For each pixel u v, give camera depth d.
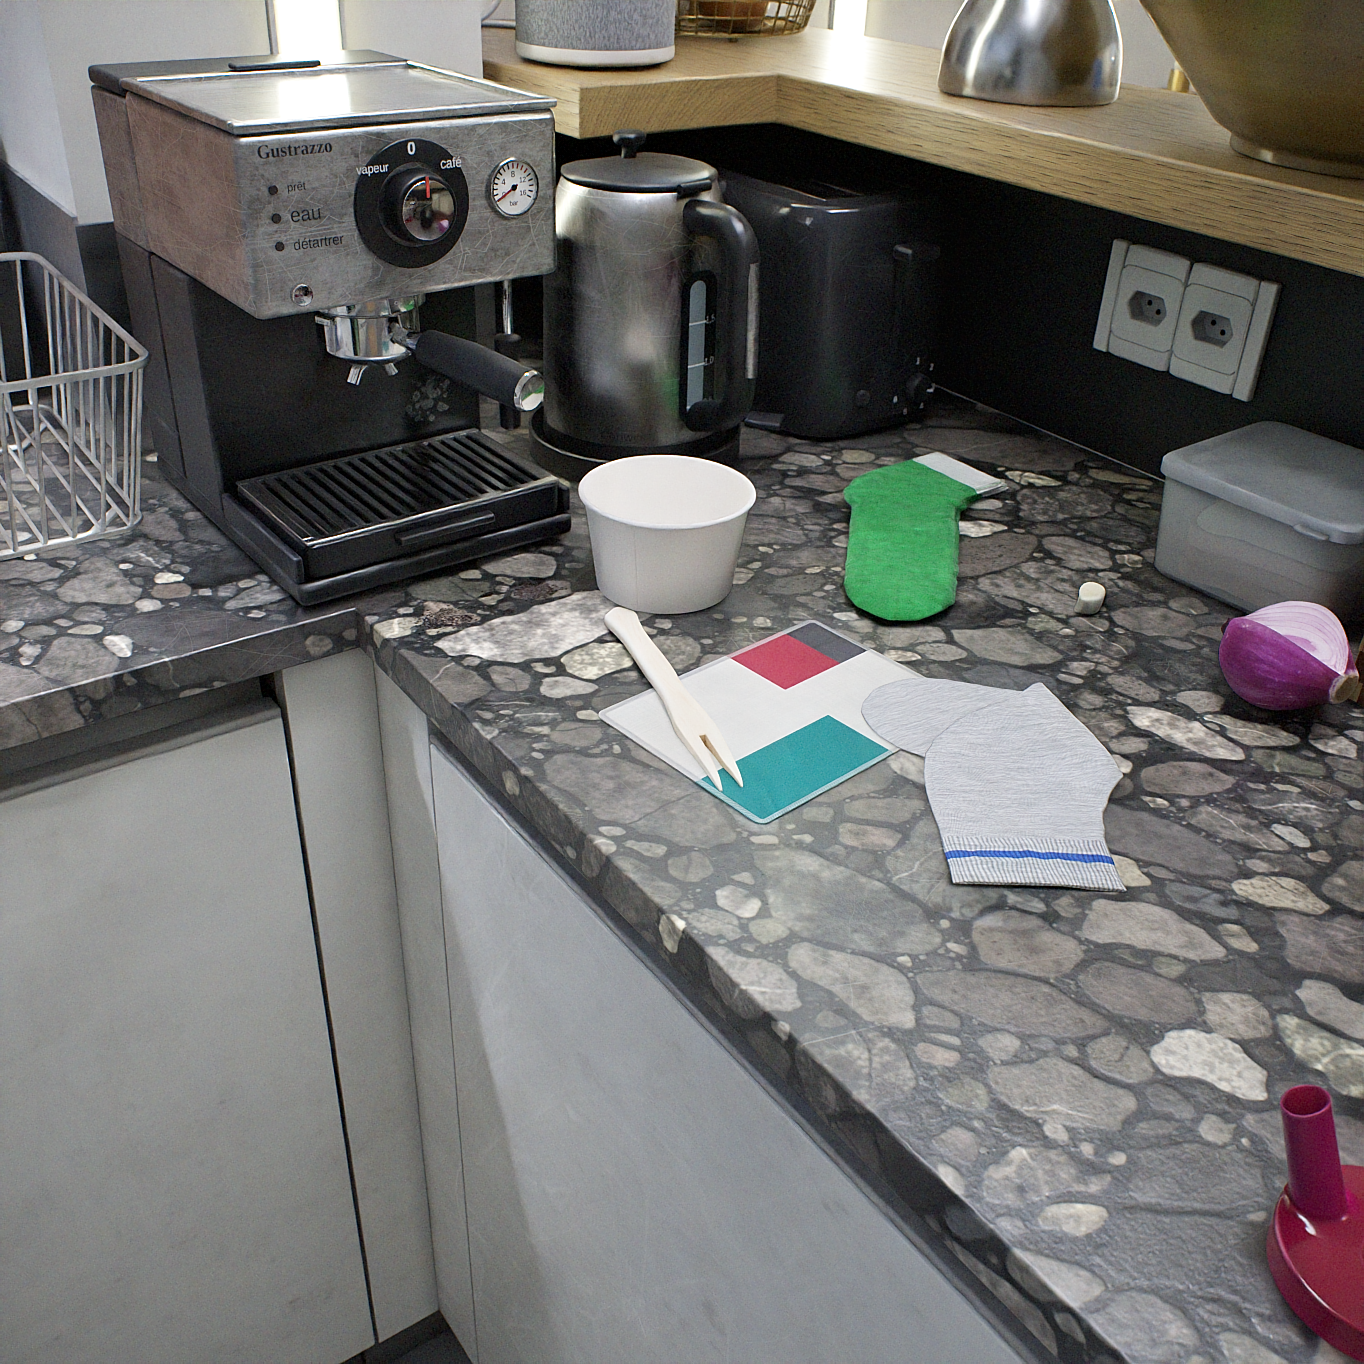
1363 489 0.880
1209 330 1.034
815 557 0.954
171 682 0.816
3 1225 0.945
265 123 0.721
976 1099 0.542
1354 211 0.757
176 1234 1.048
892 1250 0.578
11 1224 0.949
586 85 1.016
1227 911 0.645
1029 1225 0.493
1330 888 0.663
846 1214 0.601
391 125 0.765
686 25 1.303
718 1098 0.673
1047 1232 0.490
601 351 1.000
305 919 0.981
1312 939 0.630
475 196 0.814
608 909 0.728
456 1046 1.006
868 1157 0.545
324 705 0.907
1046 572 0.947
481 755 0.763
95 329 1.013
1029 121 0.941
